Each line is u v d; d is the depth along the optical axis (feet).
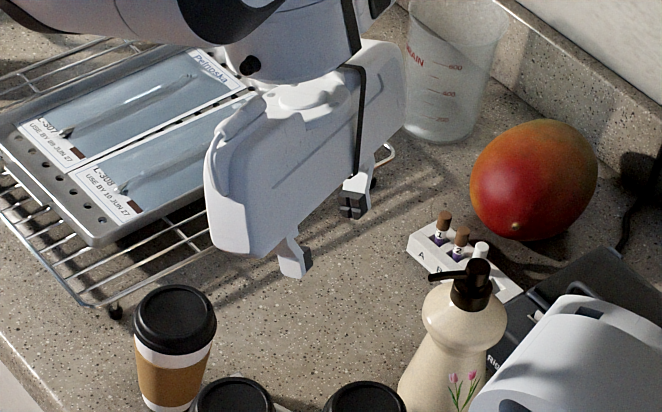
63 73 4.778
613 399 3.102
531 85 4.917
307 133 3.000
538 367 3.168
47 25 2.768
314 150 3.046
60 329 3.986
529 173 4.262
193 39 2.574
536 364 3.179
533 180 4.255
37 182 4.175
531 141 4.331
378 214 4.482
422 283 4.291
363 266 4.311
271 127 2.917
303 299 4.183
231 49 2.922
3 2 2.718
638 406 3.118
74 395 3.829
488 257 4.406
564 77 4.778
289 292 4.196
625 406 3.102
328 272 4.274
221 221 2.912
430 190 4.592
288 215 2.985
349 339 4.095
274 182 2.938
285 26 2.828
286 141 2.934
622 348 3.205
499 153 4.331
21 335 3.953
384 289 4.253
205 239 4.308
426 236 4.337
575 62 4.711
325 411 3.489
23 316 4.003
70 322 4.009
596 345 3.205
